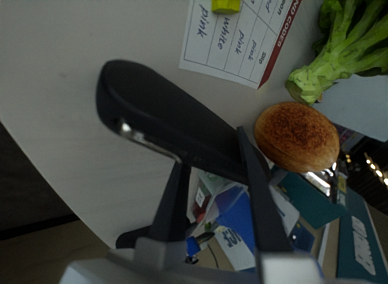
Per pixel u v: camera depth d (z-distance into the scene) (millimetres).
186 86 111
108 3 53
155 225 60
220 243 1302
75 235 1008
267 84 167
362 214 2344
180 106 68
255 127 199
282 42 132
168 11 68
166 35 77
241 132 87
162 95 62
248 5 87
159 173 164
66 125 76
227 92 140
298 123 135
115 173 126
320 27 141
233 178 106
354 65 114
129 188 151
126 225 205
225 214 373
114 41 64
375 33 92
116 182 134
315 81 131
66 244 925
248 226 326
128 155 122
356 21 112
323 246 1481
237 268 1071
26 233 869
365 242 1655
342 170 2652
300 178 1946
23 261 731
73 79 64
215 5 72
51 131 72
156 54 82
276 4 97
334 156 122
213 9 75
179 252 59
